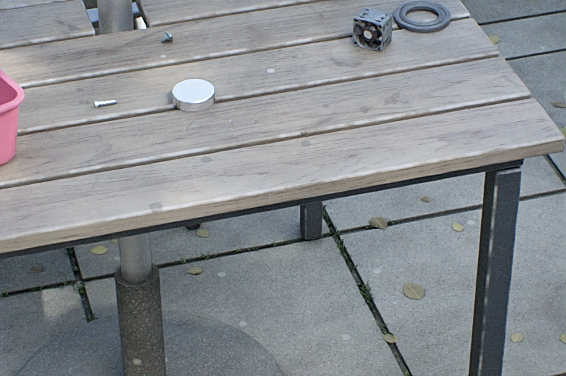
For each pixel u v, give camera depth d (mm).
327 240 2840
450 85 1891
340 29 1996
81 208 1699
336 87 1888
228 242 2836
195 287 2737
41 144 1796
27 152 1783
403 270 2771
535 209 2910
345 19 2016
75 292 2727
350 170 1753
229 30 1996
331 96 1873
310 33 1989
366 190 1814
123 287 2278
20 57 1946
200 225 2876
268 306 2696
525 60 3323
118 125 1826
